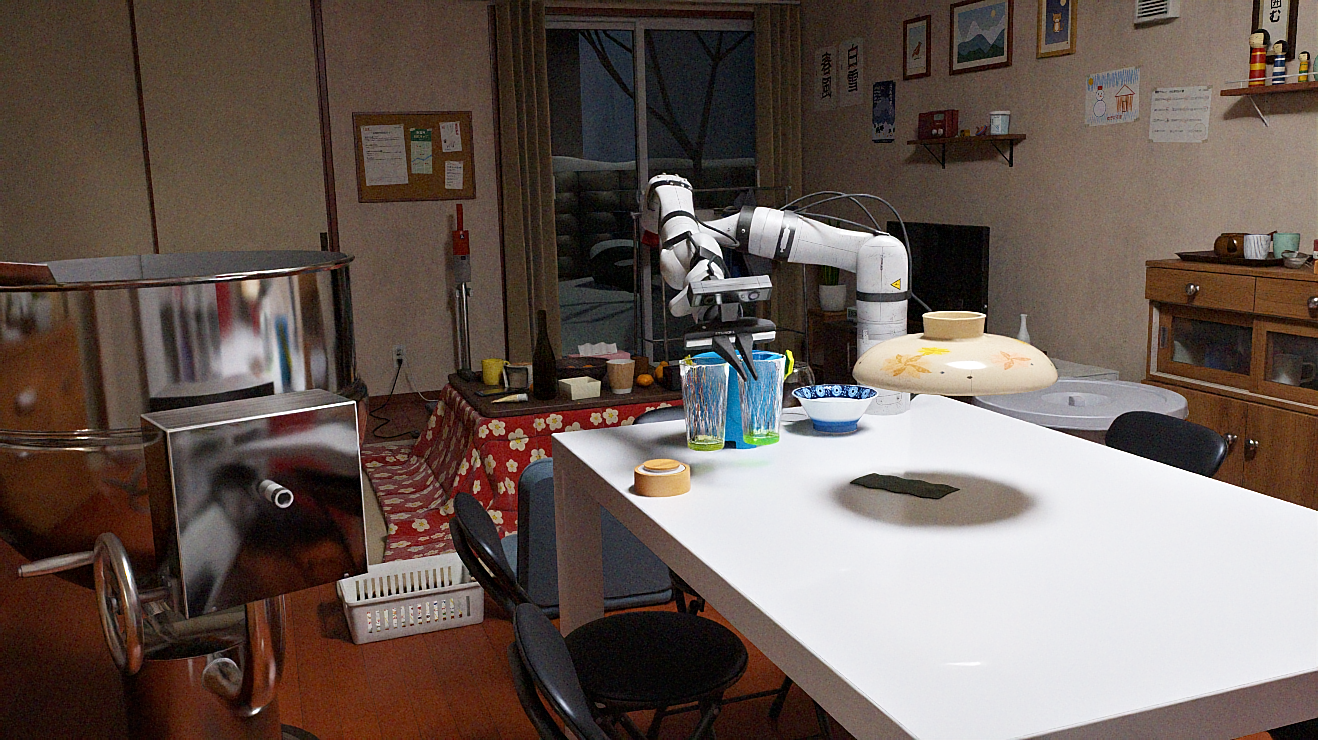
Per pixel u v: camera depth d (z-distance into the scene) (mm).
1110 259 4081
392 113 5585
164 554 1627
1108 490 1549
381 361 5768
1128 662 1017
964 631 1095
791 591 1211
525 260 5779
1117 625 1099
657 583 2953
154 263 2278
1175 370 3377
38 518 1729
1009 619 1121
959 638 1079
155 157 5273
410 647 2775
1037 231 4449
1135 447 2066
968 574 1247
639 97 6098
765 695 2283
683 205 1998
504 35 5632
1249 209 3492
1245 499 1491
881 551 1329
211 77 5302
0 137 5076
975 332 1474
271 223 5493
